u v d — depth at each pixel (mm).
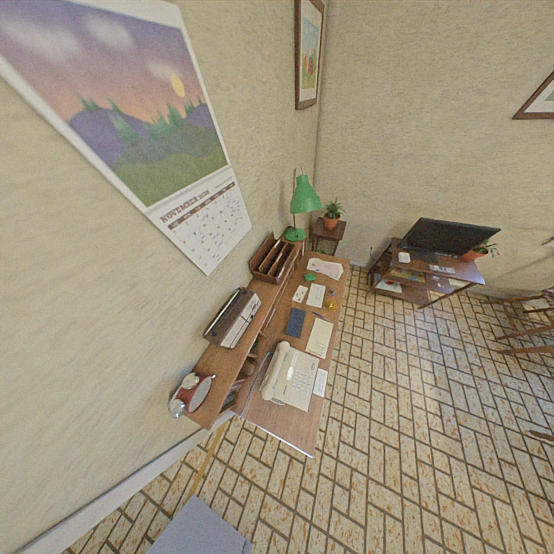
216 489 902
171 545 657
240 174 446
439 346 1332
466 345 1328
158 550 629
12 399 187
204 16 257
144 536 816
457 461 931
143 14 193
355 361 1287
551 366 1209
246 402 585
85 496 298
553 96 639
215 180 363
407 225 1309
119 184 216
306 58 583
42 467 229
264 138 503
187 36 240
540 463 913
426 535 784
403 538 782
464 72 669
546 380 1156
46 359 203
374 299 1645
